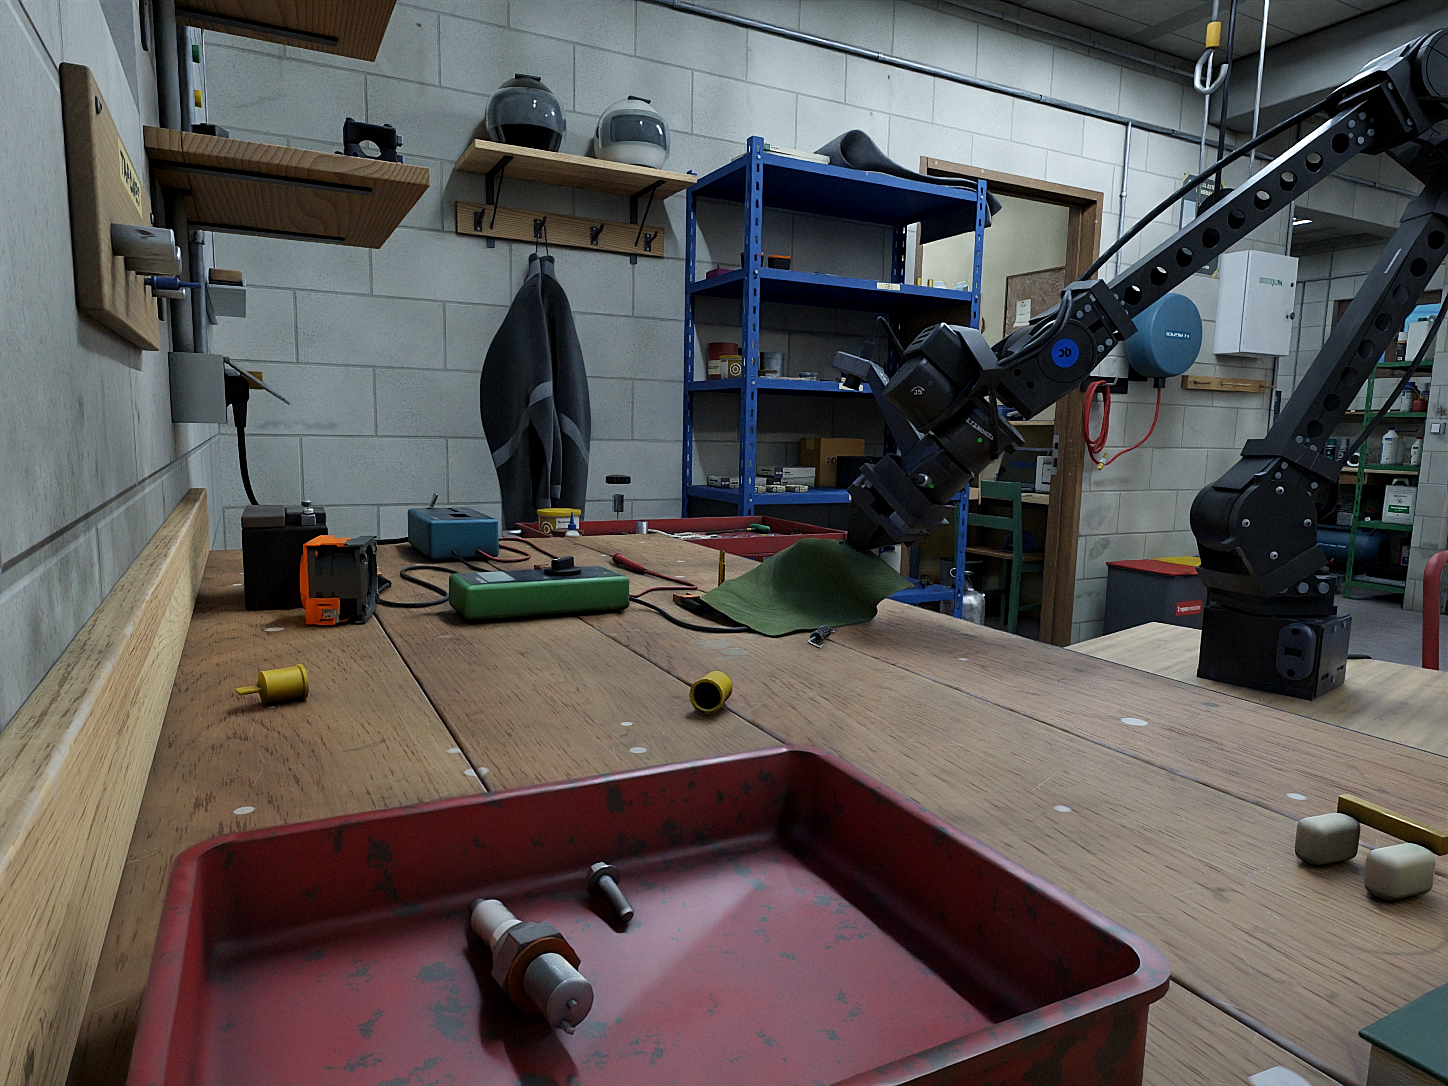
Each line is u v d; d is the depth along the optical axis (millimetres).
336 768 452
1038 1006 265
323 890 299
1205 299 4268
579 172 2646
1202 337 4293
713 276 2968
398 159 920
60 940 233
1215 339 4325
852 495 810
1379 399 7222
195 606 827
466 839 319
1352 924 327
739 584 883
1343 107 790
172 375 934
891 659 691
